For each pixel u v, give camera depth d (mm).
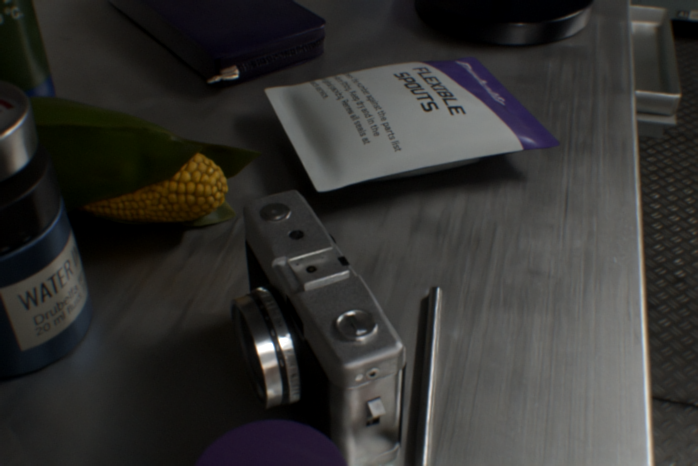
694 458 1410
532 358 374
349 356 287
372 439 314
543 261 426
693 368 1570
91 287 407
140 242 435
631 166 496
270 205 354
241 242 436
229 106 546
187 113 539
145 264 421
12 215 317
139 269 418
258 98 555
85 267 419
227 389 358
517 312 397
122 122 421
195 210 419
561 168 493
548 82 577
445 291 408
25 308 341
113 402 351
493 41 619
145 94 558
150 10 607
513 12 624
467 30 622
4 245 322
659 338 1631
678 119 2288
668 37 1547
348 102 489
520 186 478
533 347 379
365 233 443
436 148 464
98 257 425
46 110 425
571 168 494
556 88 570
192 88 565
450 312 396
